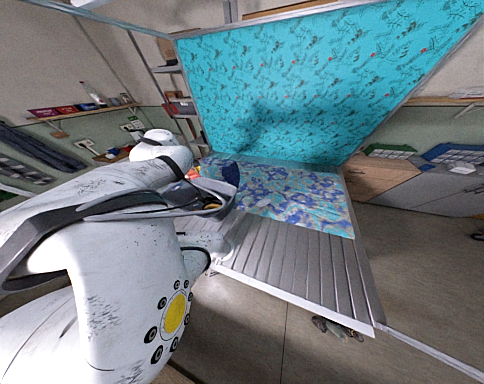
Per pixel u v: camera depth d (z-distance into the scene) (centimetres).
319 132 91.3
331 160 107.8
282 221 70.1
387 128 117.2
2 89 95.2
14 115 102.1
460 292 98.2
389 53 54.3
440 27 46.3
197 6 88.5
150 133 31.1
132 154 27.4
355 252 56.6
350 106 73.4
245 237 64.9
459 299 95.2
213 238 36.6
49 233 7.4
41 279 11.0
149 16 99.6
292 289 47.8
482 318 87.5
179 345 84.1
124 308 7.7
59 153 118.7
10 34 92.3
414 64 54.7
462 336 82.0
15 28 93.2
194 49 73.6
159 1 91.6
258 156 130.8
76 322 8.2
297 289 47.2
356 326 39.8
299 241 61.1
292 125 93.1
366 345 80.9
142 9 97.4
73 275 7.1
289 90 76.0
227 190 72.3
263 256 56.6
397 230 138.9
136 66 134.3
